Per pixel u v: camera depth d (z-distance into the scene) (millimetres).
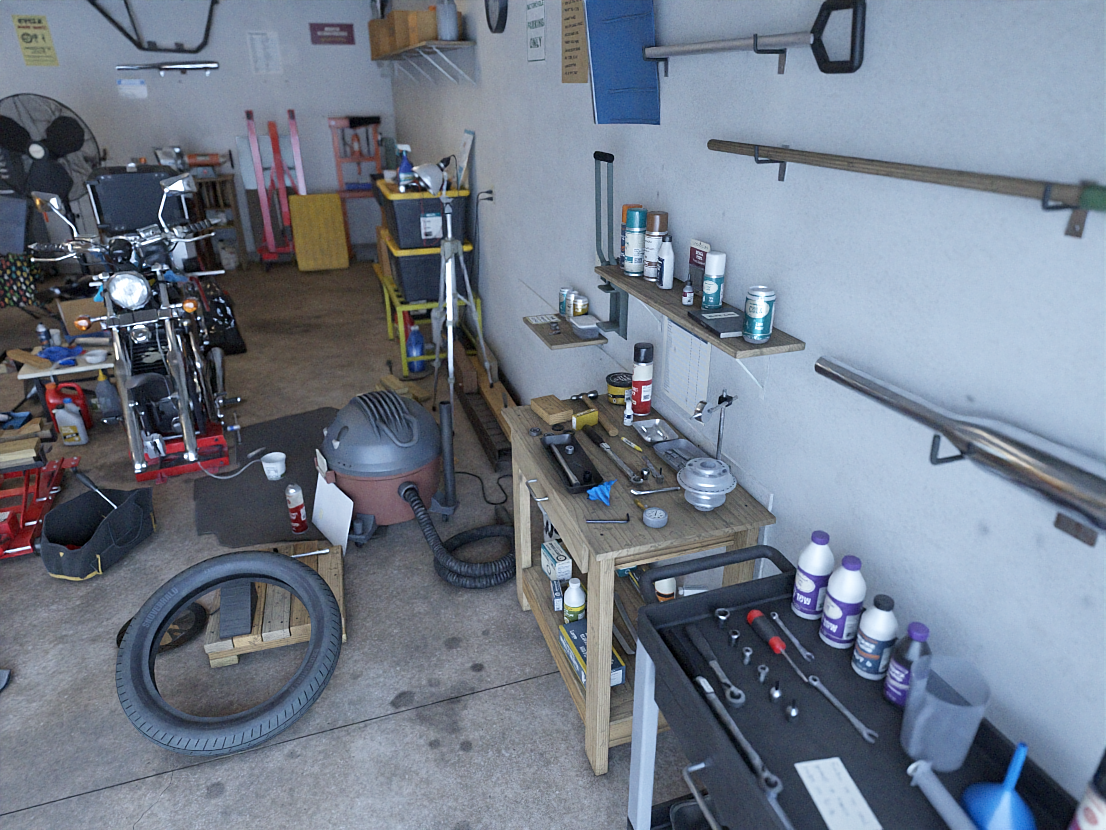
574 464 2111
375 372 4995
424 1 5468
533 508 3383
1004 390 1195
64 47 6935
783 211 1683
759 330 1643
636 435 2286
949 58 1208
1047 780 1094
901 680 1258
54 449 3970
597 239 2590
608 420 2332
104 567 2942
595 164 2479
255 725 2127
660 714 2058
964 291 1242
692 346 2189
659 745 2171
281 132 7792
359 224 8418
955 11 1185
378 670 2456
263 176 7487
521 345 4096
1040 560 1176
